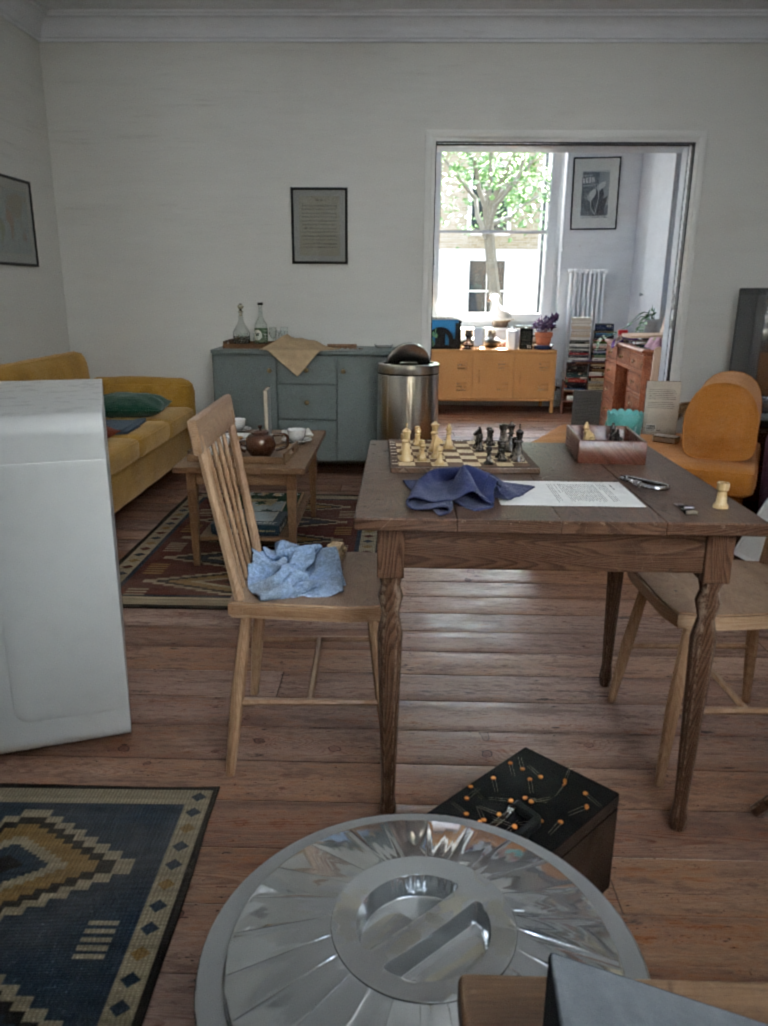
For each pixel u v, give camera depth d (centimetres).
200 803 180.3
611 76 466.9
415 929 79.6
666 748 187.0
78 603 190.2
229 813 177.9
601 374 748.5
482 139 477.5
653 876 159.8
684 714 165.8
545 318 749.3
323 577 193.5
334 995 72.2
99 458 183.1
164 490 461.2
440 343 745.4
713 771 195.0
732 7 441.4
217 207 493.4
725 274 496.6
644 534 148.0
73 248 502.7
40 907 149.7
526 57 465.2
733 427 338.6
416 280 502.6
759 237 489.9
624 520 148.4
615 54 463.5
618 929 84.7
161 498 443.6
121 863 161.3
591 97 470.3
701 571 155.4
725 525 147.1
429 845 92.2
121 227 498.3
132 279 507.1
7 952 139.5
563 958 41.0
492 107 473.3
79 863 161.2
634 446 194.9
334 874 87.4
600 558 155.2
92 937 142.9
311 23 458.6
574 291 770.3
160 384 503.5
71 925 145.5
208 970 79.2
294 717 218.0
